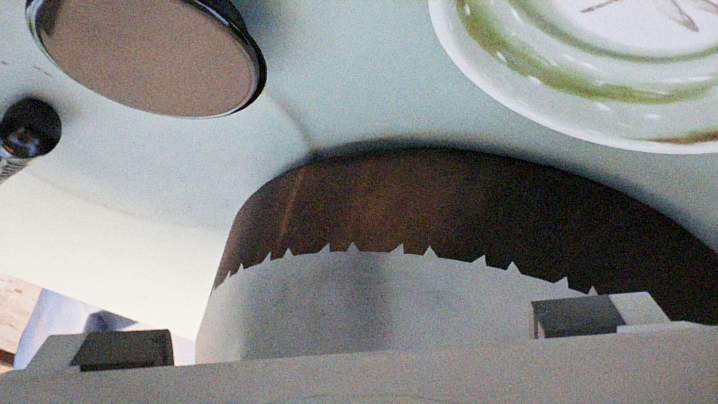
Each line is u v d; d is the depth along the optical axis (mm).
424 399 85
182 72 426
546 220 432
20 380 138
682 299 438
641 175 445
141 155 505
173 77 429
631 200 448
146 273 581
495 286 420
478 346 140
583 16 375
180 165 504
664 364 130
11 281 2661
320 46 428
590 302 186
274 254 451
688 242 448
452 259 424
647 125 388
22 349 1679
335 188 452
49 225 566
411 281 422
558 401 123
